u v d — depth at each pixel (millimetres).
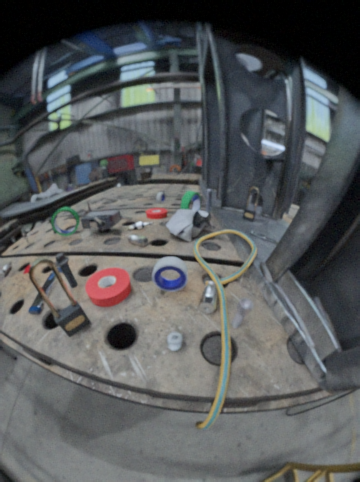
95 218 378
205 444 559
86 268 320
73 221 566
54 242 439
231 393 138
